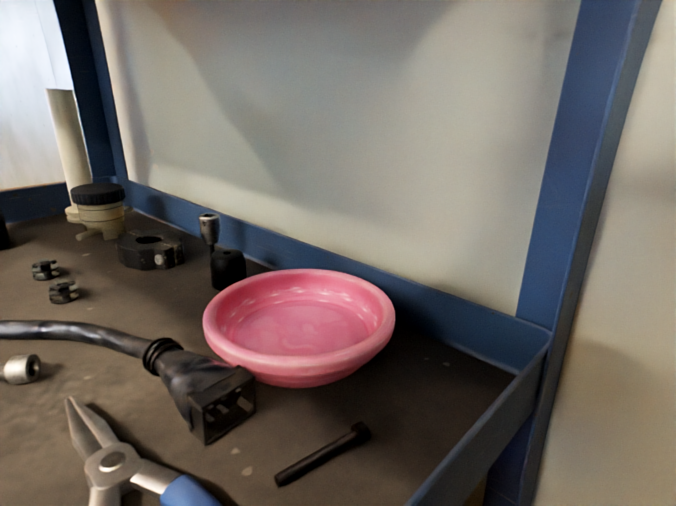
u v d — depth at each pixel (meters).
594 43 0.226
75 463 0.227
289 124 0.411
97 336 0.309
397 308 0.350
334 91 0.367
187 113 0.511
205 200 0.538
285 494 0.211
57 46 0.680
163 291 0.389
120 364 0.298
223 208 0.519
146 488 0.206
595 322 0.285
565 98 0.240
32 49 0.768
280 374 0.253
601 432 0.303
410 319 0.344
